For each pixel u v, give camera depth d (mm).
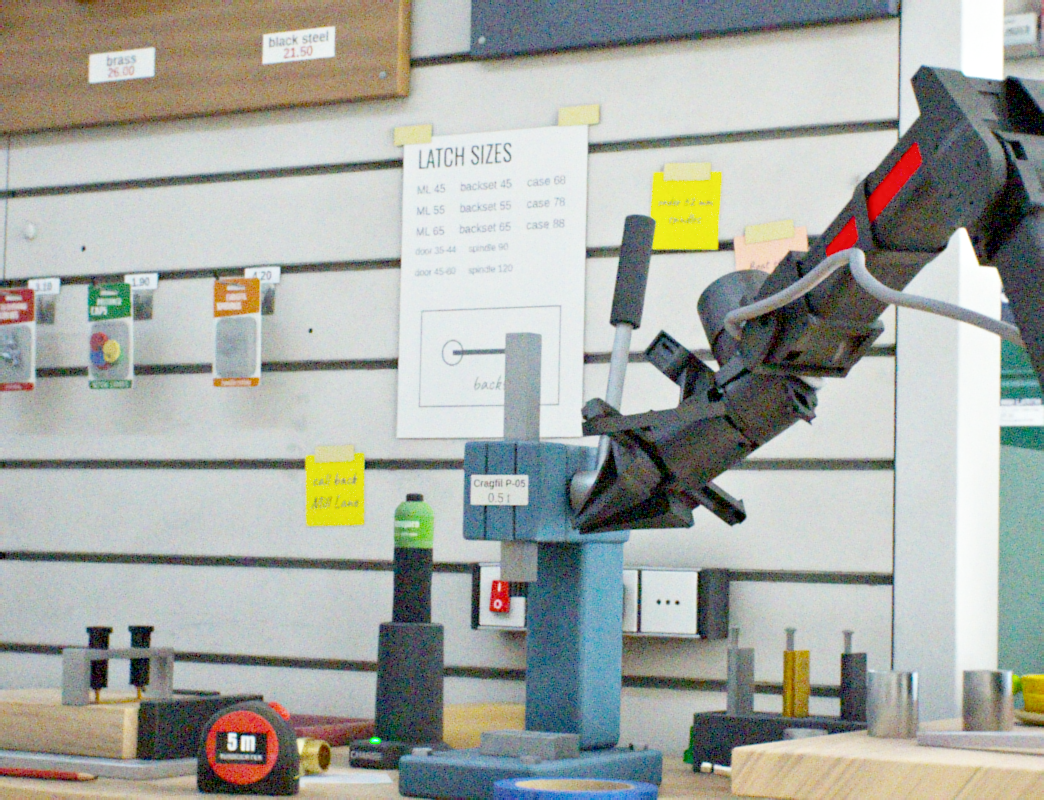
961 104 1383
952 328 2049
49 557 2580
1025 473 2421
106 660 1923
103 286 2482
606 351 2225
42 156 2610
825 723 1940
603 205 2237
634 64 2230
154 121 2530
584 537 1813
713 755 1990
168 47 2498
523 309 2273
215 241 2476
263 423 2428
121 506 2518
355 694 2346
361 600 2350
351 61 2373
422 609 2012
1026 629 2417
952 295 2051
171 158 2514
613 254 2240
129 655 1941
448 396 2310
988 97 1436
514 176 2288
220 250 2472
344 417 2376
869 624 2070
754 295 1658
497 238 2293
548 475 1766
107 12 2546
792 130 2152
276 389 2422
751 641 2127
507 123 2299
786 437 2123
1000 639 2350
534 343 1797
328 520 2376
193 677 2453
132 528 2508
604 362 2237
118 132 2555
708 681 2159
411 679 1993
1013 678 1813
